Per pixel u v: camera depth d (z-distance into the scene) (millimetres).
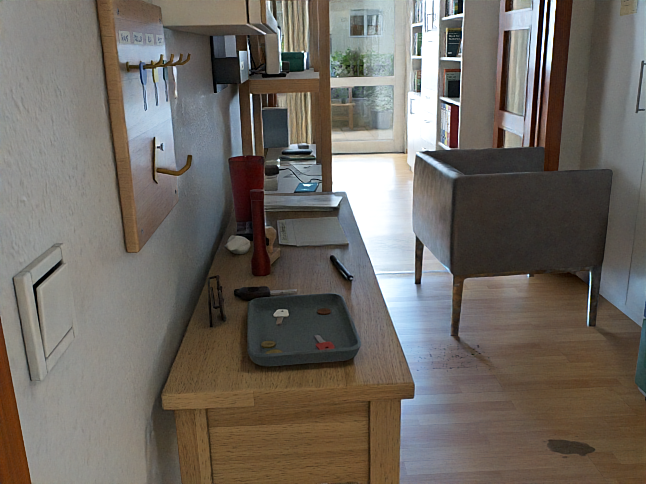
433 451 2002
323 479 827
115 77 645
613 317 2950
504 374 2461
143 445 752
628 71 2846
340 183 6034
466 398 2299
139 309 755
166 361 891
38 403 462
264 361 805
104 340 619
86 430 560
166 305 904
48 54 503
